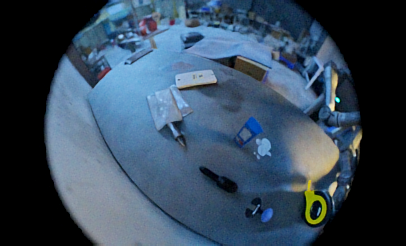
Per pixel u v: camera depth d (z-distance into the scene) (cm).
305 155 26.4
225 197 23.2
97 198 9.7
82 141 17.1
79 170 10.1
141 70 46.2
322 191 13.3
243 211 21.2
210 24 326.8
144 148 28.7
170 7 457.7
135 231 10.0
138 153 28.0
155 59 50.5
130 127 31.7
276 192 22.5
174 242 12.9
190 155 28.0
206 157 27.8
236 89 38.0
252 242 16.1
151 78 42.1
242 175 25.5
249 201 22.3
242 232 18.2
